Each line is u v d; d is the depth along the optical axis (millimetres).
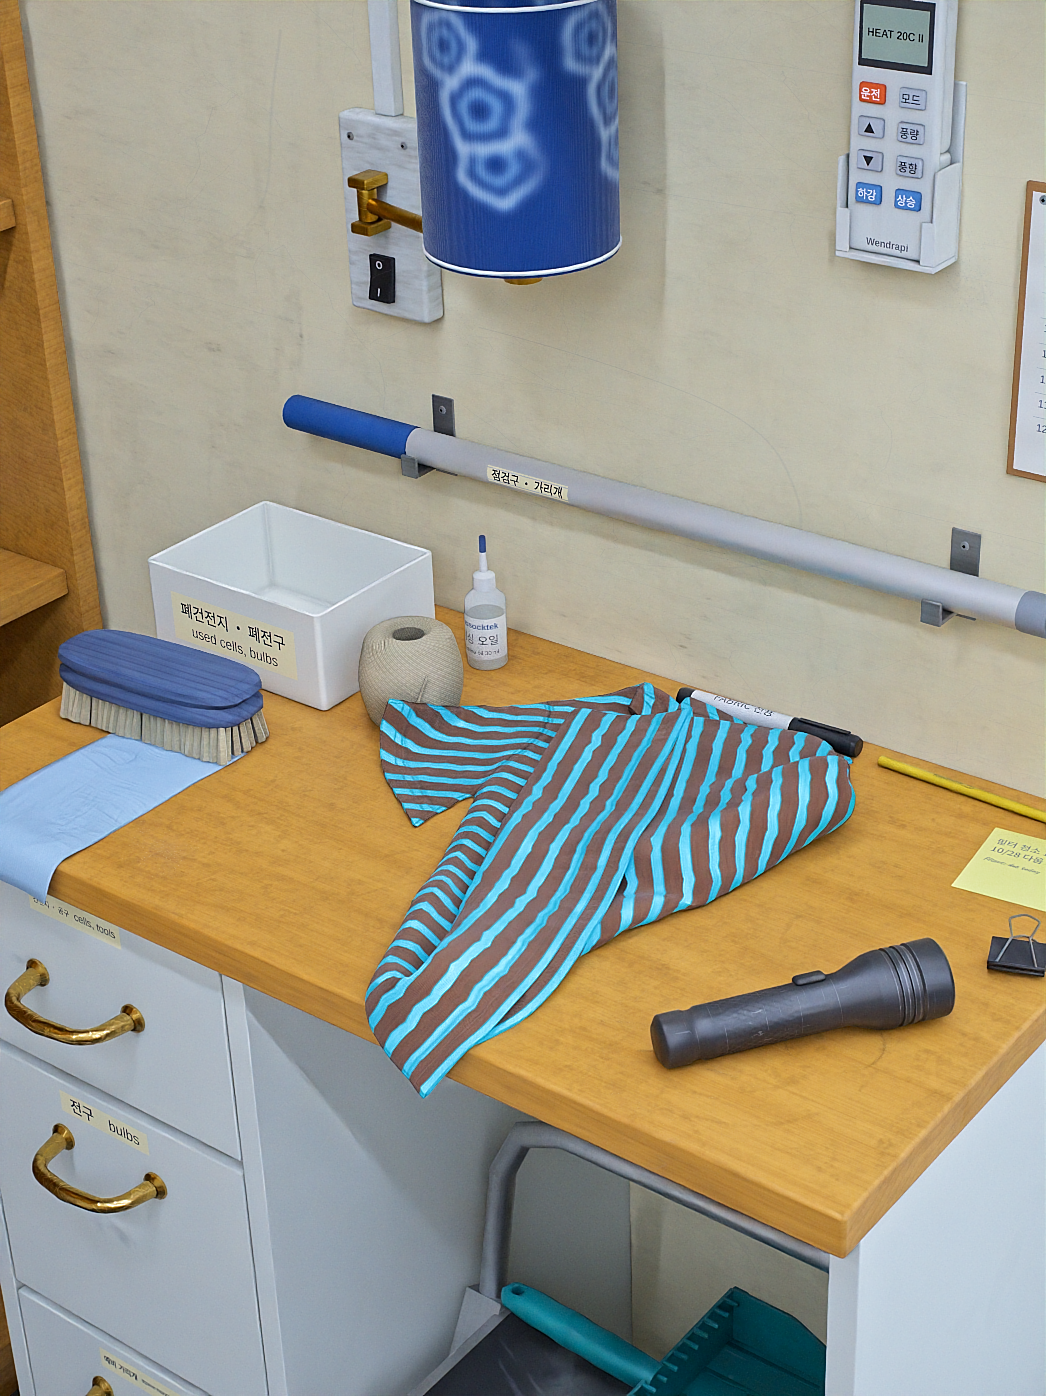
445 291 1664
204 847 1500
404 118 1612
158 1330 1683
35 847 1501
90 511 2014
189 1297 1639
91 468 1989
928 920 1402
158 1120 1588
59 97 1829
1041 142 1342
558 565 1703
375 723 1619
